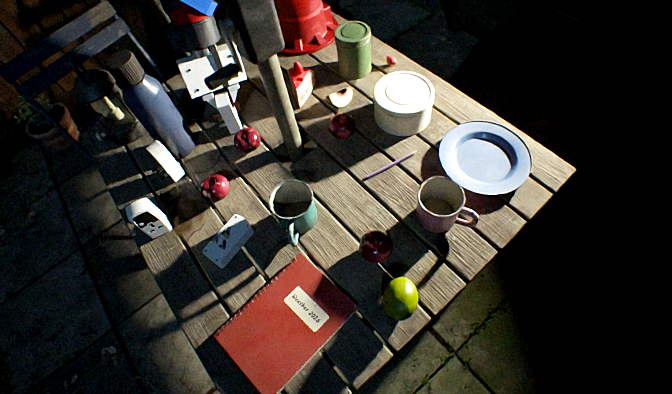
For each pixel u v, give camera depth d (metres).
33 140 1.998
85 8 1.778
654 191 1.457
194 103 0.956
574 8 1.481
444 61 1.993
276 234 0.730
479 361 1.204
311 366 0.594
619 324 1.208
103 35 1.258
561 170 0.740
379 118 0.823
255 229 0.740
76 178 1.820
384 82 0.819
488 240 0.683
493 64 1.947
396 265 0.672
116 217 1.664
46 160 1.920
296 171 0.806
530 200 0.712
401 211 0.729
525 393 1.135
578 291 1.285
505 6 1.762
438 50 2.046
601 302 1.255
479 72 1.924
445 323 1.282
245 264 0.702
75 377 1.295
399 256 0.680
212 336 0.634
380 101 0.788
